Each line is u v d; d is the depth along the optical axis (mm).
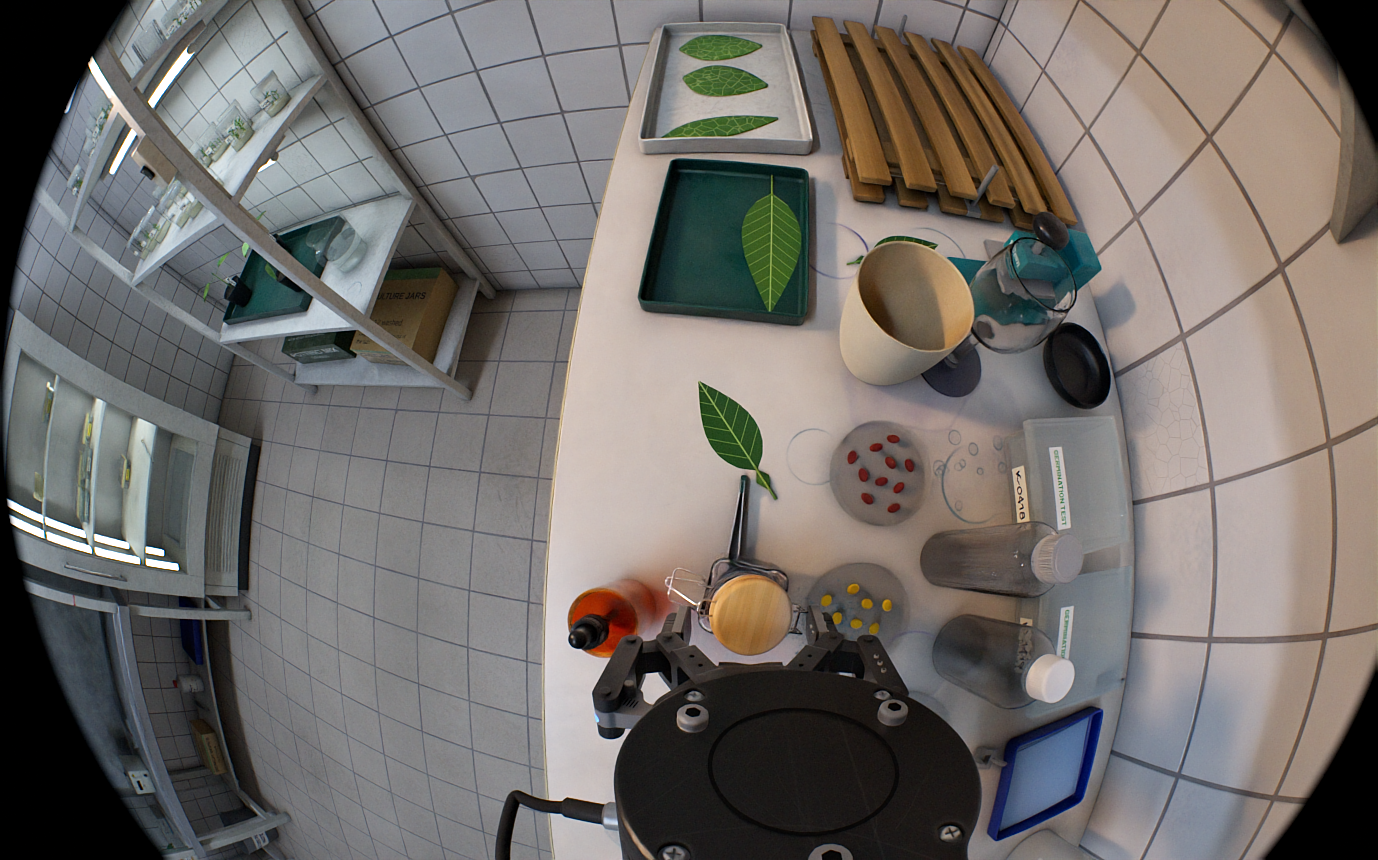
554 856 243
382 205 913
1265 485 150
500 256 1255
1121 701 262
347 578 1139
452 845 830
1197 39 115
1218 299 209
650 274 404
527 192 989
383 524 1203
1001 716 278
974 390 371
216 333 800
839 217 430
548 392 1333
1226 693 126
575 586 327
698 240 418
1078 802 213
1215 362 221
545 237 1176
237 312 843
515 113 743
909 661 302
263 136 422
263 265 892
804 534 338
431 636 1097
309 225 880
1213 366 224
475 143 808
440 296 1211
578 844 249
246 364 1417
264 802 681
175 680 574
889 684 160
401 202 908
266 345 1442
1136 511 324
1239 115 113
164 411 687
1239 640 137
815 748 56
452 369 1213
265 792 714
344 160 756
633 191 444
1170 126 213
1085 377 368
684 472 354
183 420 789
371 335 843
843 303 398
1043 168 412
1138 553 309
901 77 465
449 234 1109
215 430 966
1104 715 260
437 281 1181
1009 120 442
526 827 894
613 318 396
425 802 887
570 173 936
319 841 685
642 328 393
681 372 379
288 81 462
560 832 253
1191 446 252
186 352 1072
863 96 439
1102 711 247
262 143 411
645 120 462
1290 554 105
